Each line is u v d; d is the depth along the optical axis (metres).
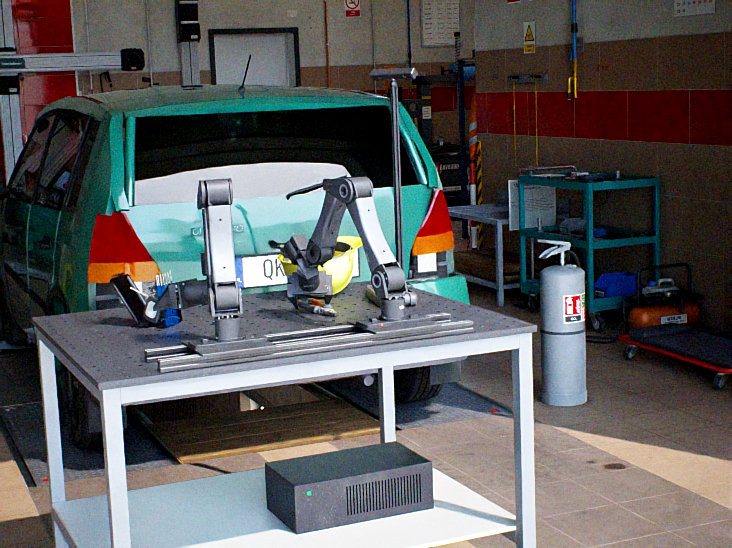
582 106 7.949
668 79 7.095
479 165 9.318
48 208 5.516
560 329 5.574
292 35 14.534
